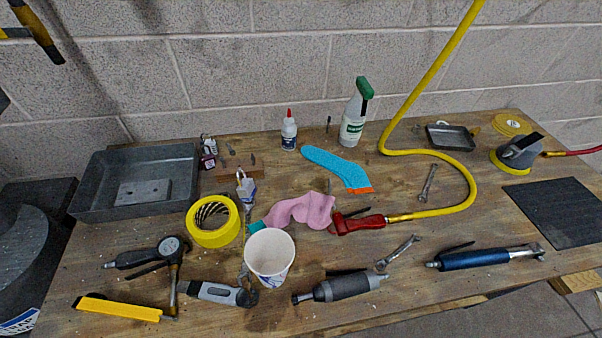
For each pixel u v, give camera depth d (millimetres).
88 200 612
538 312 1340
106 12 522
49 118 671
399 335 1242
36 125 680
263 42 628
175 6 537
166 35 578
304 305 504
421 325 1274
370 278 506
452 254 554
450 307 1130
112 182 671
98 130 728
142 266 538
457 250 595
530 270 573
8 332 662
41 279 638
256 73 687
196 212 569
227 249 570
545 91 971
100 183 662
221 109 754
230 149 753
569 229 642
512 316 1321
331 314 496
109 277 520
